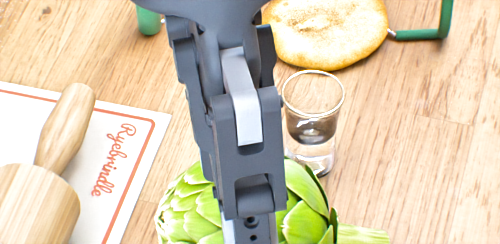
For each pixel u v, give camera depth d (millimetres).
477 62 901
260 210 495
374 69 898
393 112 871
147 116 869
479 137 856
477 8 937
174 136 860
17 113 872
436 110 872
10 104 878
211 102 464
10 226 735
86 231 806
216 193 513
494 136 856
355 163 842
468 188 827
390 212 815
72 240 801
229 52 484
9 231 733
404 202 820
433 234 803
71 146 806
